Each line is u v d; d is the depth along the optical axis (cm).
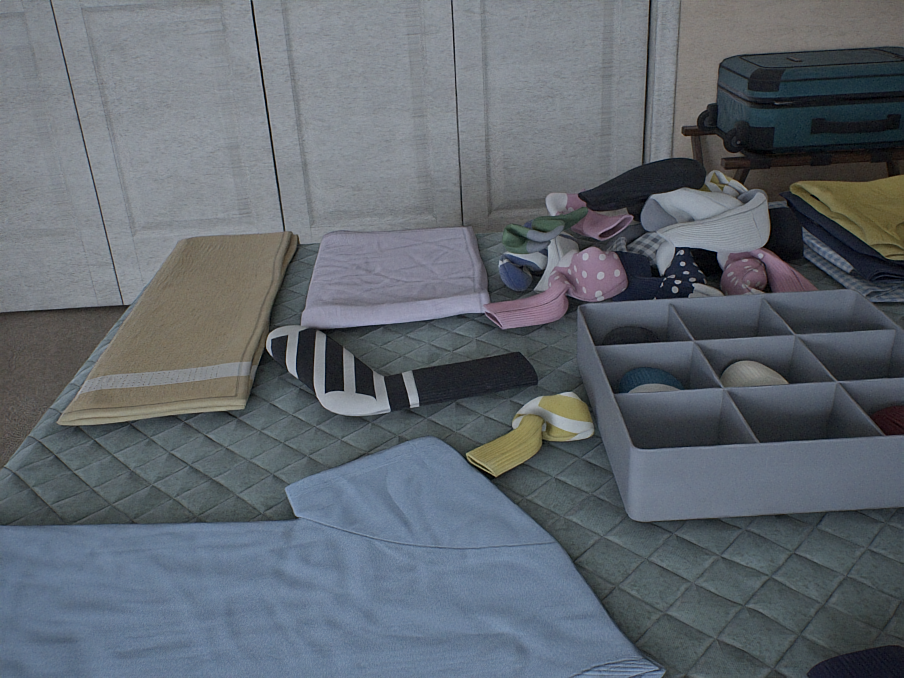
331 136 249.3
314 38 237.3
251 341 106.6
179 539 73.1
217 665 60.1
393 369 101.5
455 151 251.7
